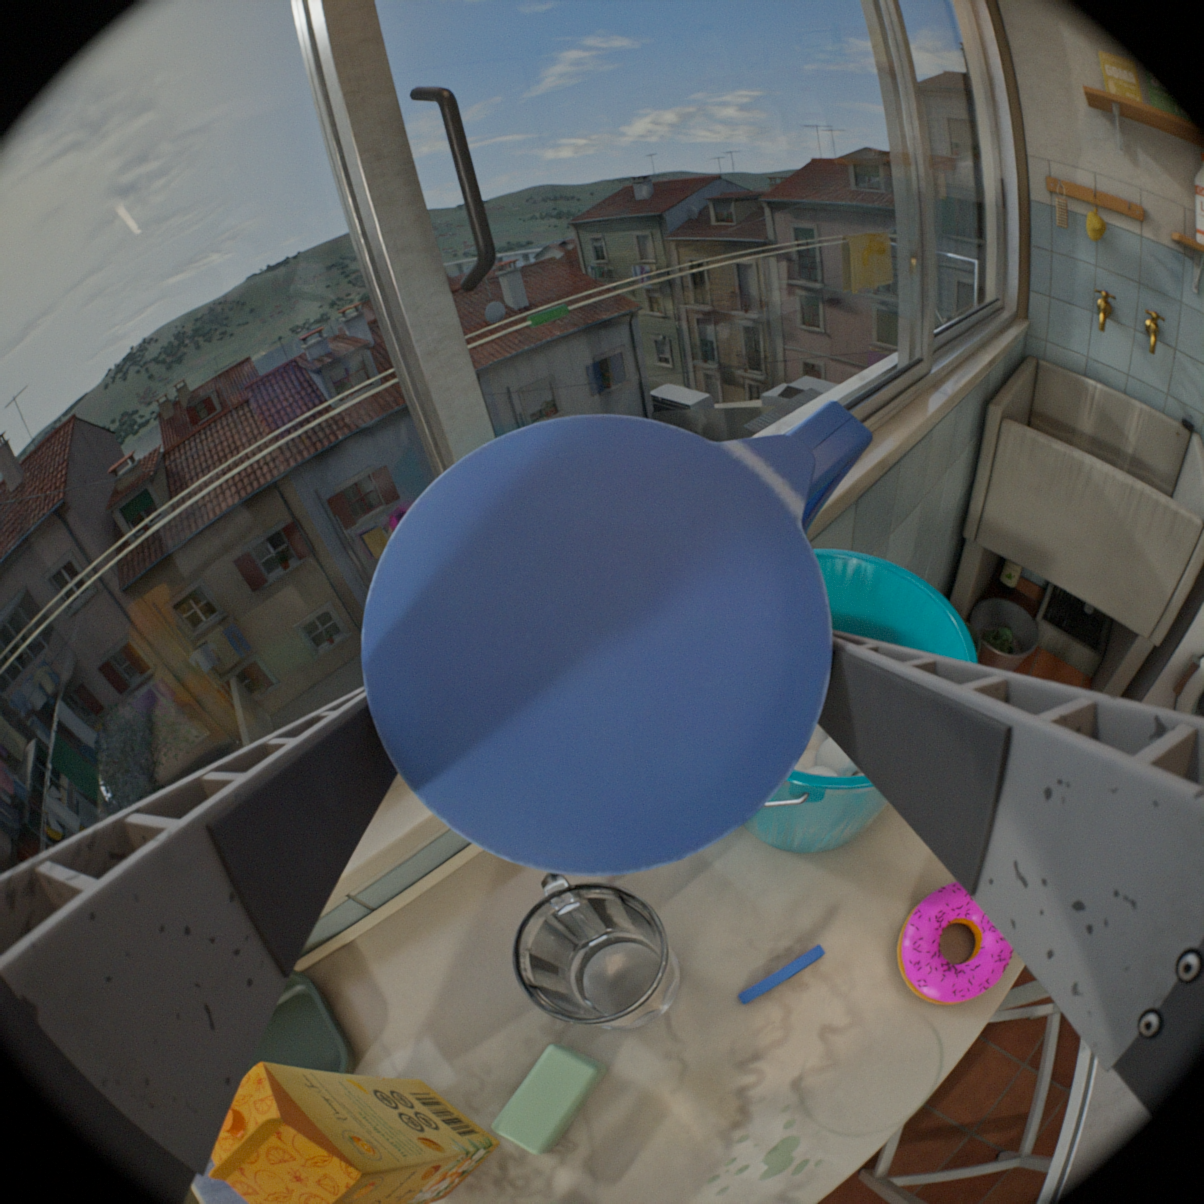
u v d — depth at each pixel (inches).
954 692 2.26
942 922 11.88
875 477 27.49
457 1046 12.68
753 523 3.81
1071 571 38.10
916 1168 18.73
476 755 3.47
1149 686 34.57
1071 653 50.88
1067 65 16.50
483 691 3.59
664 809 3.30
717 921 14.98
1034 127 26.76
